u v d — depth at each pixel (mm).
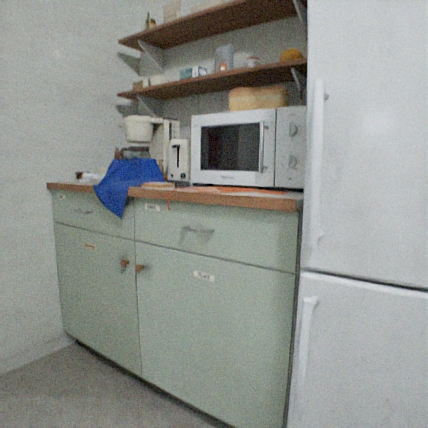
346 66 614
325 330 699
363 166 620
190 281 1024
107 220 1241
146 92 1572
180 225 1022
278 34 1353
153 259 1112
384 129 589
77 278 1426
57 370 1387
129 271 1196
